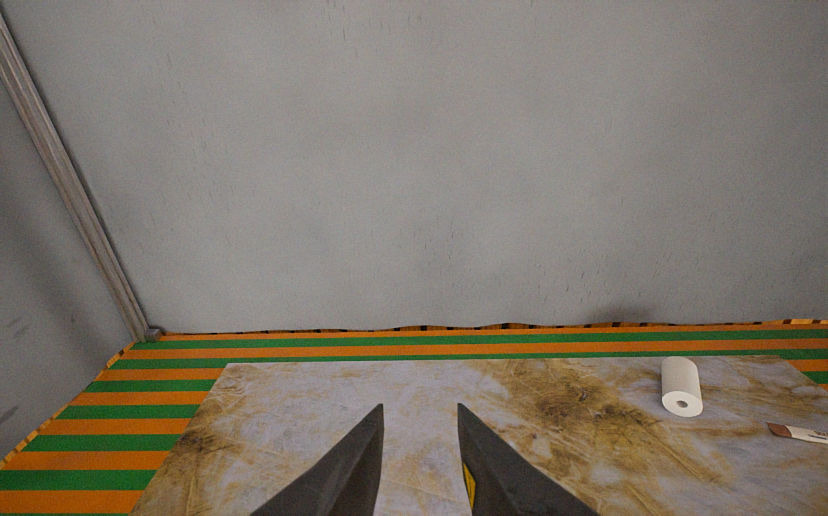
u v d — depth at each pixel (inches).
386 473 15.43
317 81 17.58
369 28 16.52
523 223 21.15
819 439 15.73
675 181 19.55
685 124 18.18
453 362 21.38
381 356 22.17
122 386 20.78
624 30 16.22
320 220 21.11
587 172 19.30
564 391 19.06
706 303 22.92
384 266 22.40
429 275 22.91
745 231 20.64
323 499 2.69
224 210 20.86
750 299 22.85
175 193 20.38
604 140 18.49
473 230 21.05
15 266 17.37
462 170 19.45
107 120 18.65
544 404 18.35
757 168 18.96
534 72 17.37
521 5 16.03
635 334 23.05
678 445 16.04
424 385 19.84
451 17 16.27
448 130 18.59
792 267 21.77
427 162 19.51
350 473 3.02
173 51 17.06
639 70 16.96
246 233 21.52
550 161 19.25
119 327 23.55
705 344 21.94
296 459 16.19
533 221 21.01
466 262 22.09
